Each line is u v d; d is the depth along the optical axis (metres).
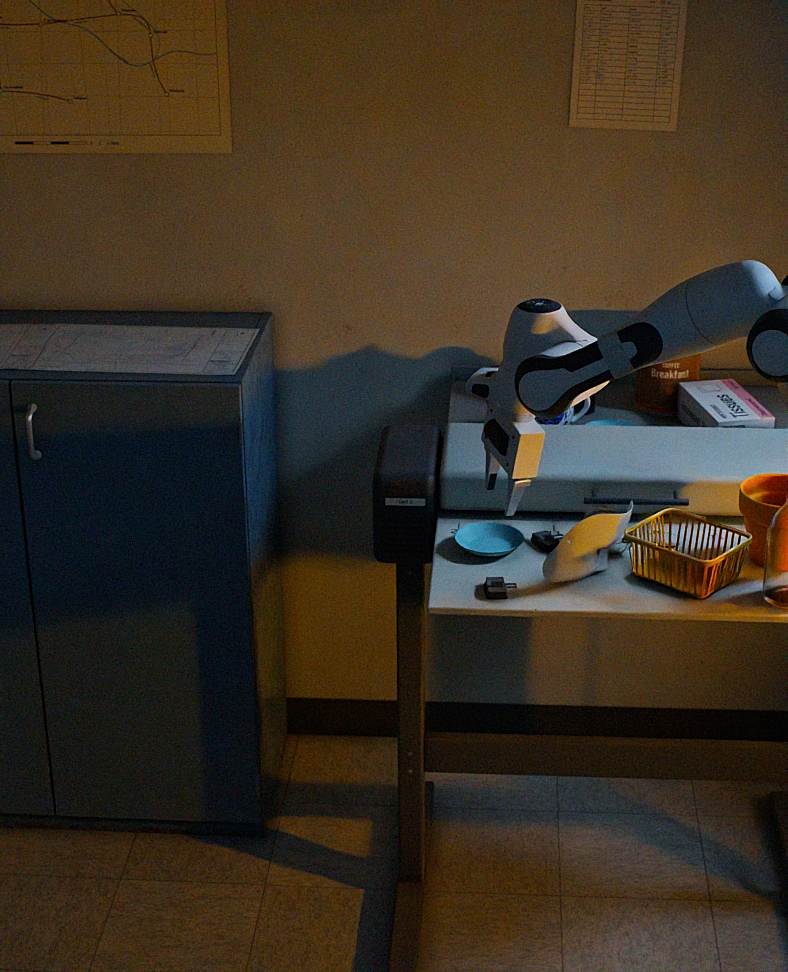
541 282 3.622
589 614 2.731
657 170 3.507
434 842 3.714
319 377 3.746
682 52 3.403
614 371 2.530
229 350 3.463
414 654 3.287
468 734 3.405
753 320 2.448
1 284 3.711
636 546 2.792
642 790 3.887
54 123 3.555
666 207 3.537
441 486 3.040
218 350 3.465
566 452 3.105
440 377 3.726
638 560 2.841
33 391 3.318
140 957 3.370
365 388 3.749
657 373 3.470
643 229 3.559
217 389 3.288
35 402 3.327
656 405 3.497
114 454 3.360
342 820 3.792
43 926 3.459
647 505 3.022
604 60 3.421
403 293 3.654
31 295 3.717
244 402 3.336
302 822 3.787
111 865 3.647
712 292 2.453
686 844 3.696
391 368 3.725
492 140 3.507
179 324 3.622
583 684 4.011
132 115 3.536
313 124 3.520
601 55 3.418
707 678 3.981
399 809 3.436
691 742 3.369
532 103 3.470
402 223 3.592
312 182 3.570
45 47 3.491
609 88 3.443
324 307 3.680
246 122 3.528
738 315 2.443
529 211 3.562
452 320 3.671
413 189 3.560
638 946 3.386
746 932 3.420
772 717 4.007
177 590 3.473
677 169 3.503
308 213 3.598
